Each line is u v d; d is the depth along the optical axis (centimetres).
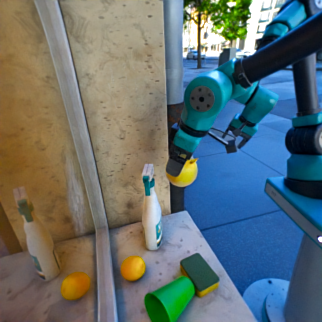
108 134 63.2
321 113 84.3
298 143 88.4
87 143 56.7
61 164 91.1
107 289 51.6
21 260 105.4
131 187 73.2
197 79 41.4
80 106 52.6
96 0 49.9
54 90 49.6
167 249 67.6
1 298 111.2
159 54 58.1
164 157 71.8
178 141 48.2
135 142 66.6
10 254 102.4
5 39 70.2
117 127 63.1
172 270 61.1
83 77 55.4
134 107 62.0
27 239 101.6
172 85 76.3
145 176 55.4
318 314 95.9
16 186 89.8
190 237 71.3
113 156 66.6
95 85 56.9
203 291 53.3
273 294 121.8
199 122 45.1
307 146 85.6
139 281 58.8
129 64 57.1
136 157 68.9
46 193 94.7
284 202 88.9
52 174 91.9
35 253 106.0
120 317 51.3
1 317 115.9
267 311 114.9
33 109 79.8
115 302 51.3
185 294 49.9
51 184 93.6
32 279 112.0
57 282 117.5
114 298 50.3
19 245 101.7
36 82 76.6
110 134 63.4
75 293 124.7
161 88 62.0
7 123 79.4
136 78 59.0
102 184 69.6
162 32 56.1
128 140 65.7
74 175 59.4
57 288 119.3
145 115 63.9
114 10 51.5
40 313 123.0
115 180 70.3
